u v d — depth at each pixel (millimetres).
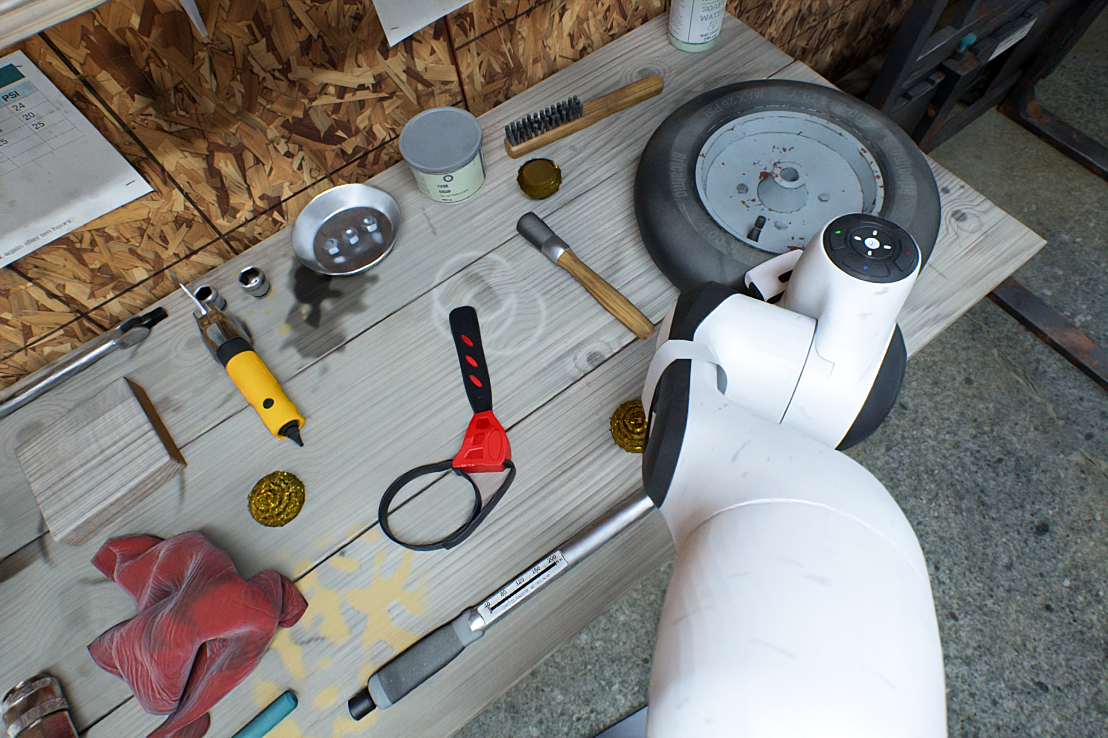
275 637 671
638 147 952
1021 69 1990
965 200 873
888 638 214
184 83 714
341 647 663
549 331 819
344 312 851
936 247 841
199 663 657
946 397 1647
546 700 1389
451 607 675
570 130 959
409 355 816
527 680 1409
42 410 811
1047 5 1623
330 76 819
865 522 262
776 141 872
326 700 641
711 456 326
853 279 459
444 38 884
